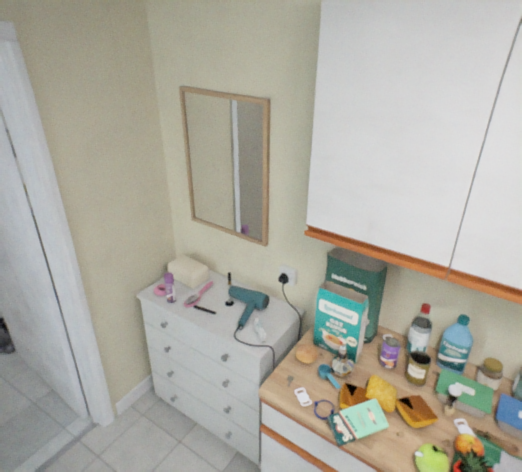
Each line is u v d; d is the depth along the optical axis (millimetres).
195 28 1813
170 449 2349
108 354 2334
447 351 1615
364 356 1716
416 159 1176
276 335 1945
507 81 991
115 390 2464
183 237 2447
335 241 1426
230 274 2255
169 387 2441
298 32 1559
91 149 1889
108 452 2338
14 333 2805
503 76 1008
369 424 1378
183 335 2131
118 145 1999
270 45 1643
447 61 1042
